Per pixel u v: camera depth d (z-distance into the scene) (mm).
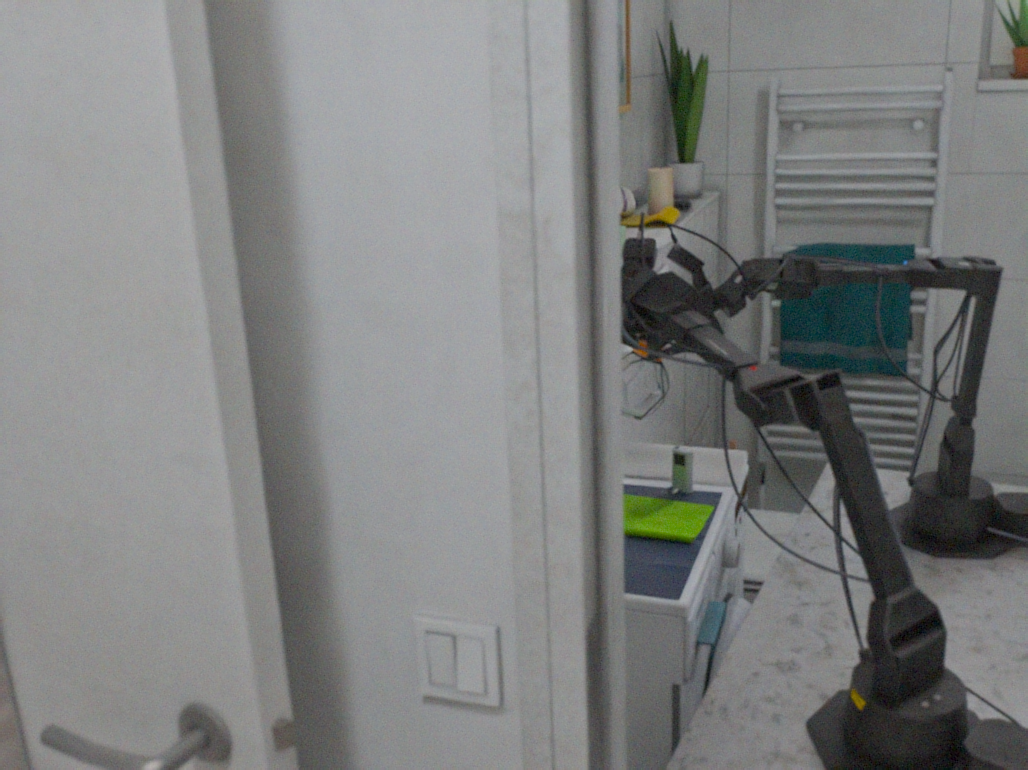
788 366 3211
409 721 992
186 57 688
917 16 2900
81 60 708
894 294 3030
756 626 1473
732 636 1689
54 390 817
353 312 879
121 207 732
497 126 777
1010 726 1150
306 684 1021
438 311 852
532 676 915
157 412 775
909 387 3120
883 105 2912
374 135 824
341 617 982
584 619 882
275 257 888
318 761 1047
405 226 839
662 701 1480
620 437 962
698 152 3205
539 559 877
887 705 1148
